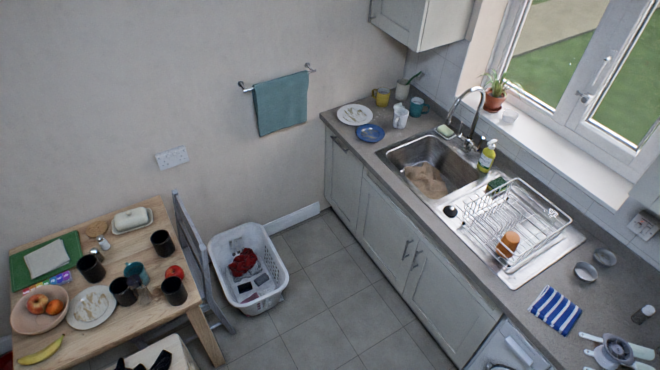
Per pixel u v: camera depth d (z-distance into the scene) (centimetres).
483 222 176.2
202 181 217.2
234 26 171.4
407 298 226.7
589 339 138.3
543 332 140.1
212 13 162.8
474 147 203.1
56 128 158.2
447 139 215.0
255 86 187.2
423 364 218.7
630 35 153.3
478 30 191.6
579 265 159.6
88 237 183.5
